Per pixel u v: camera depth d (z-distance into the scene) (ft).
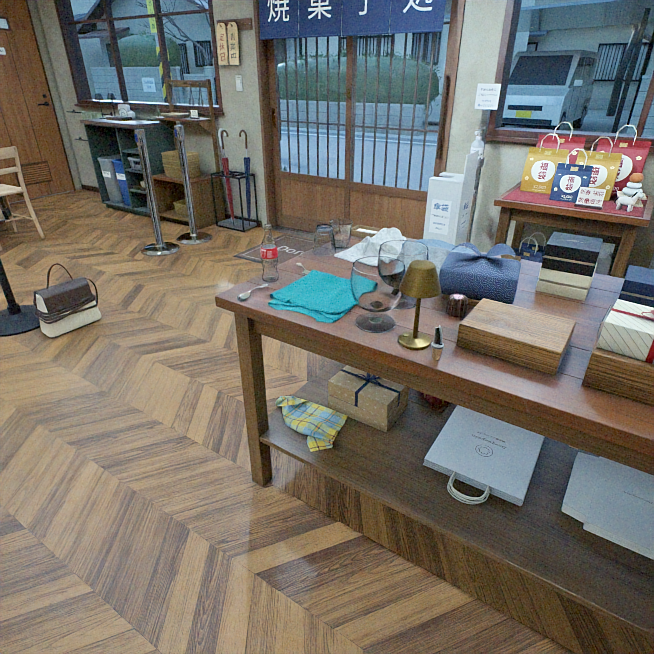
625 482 4.464
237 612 4.268
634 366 2.913
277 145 13.570
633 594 3.612
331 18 10.709
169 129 14.990
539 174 8.759
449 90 10.269
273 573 4.598
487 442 4.966
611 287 4.560
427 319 3.982
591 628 4.139
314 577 4.562
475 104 9.518
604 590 3.640
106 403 6.957
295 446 5.043
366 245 5.160
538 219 8.360
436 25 9.560
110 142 16.426
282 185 14.093
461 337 3.539
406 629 4.135
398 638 4.070
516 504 4.362
